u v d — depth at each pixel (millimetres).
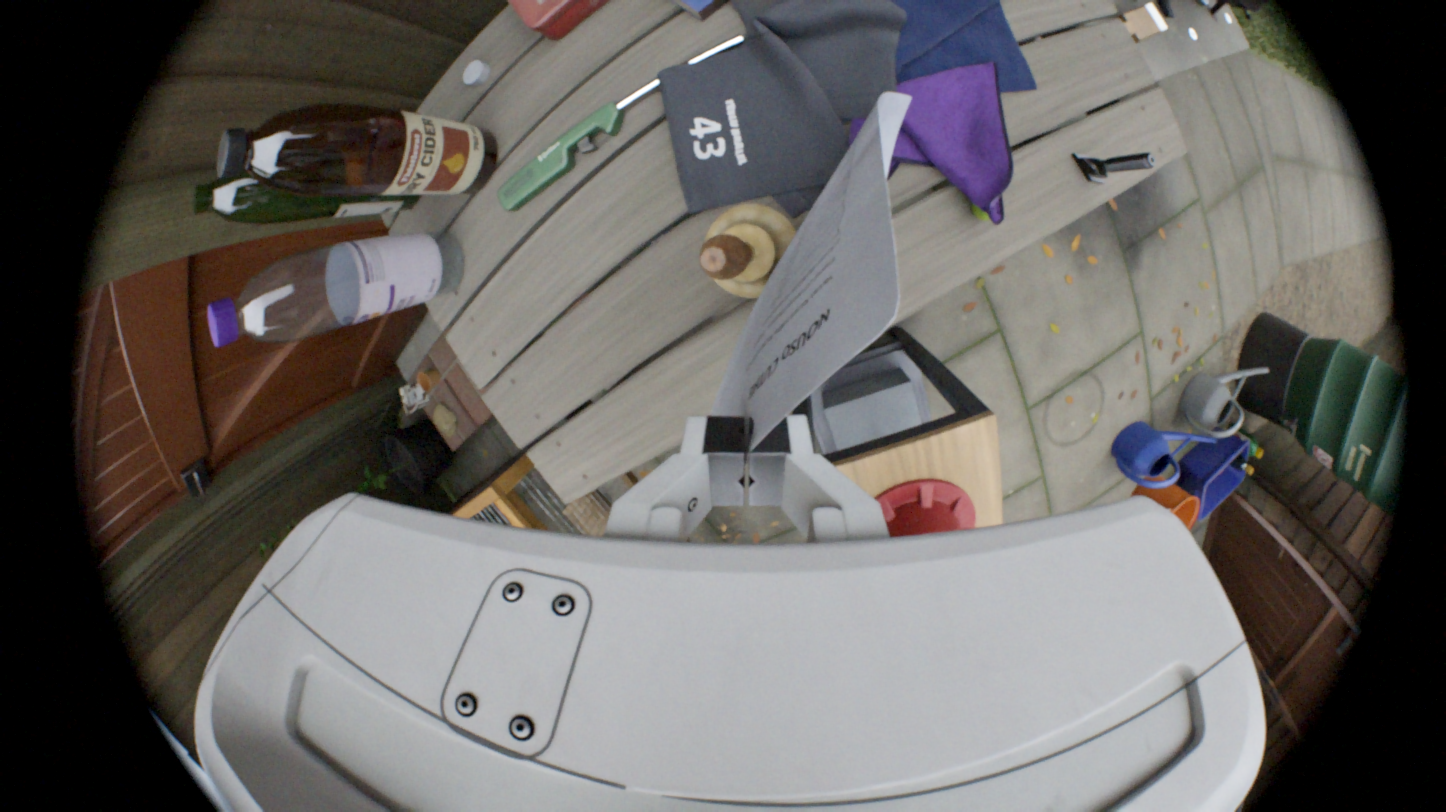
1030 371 1015
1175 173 649
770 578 52
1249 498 719
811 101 258
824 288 90
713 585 51
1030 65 217
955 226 294
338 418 855
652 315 362
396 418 1446
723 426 97
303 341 518
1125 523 50
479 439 1400
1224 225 635
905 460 529
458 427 1192
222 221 145
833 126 266
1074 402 1021
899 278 319
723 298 348
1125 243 803
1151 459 852
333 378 785
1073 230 836
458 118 302
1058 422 1055
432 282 323
